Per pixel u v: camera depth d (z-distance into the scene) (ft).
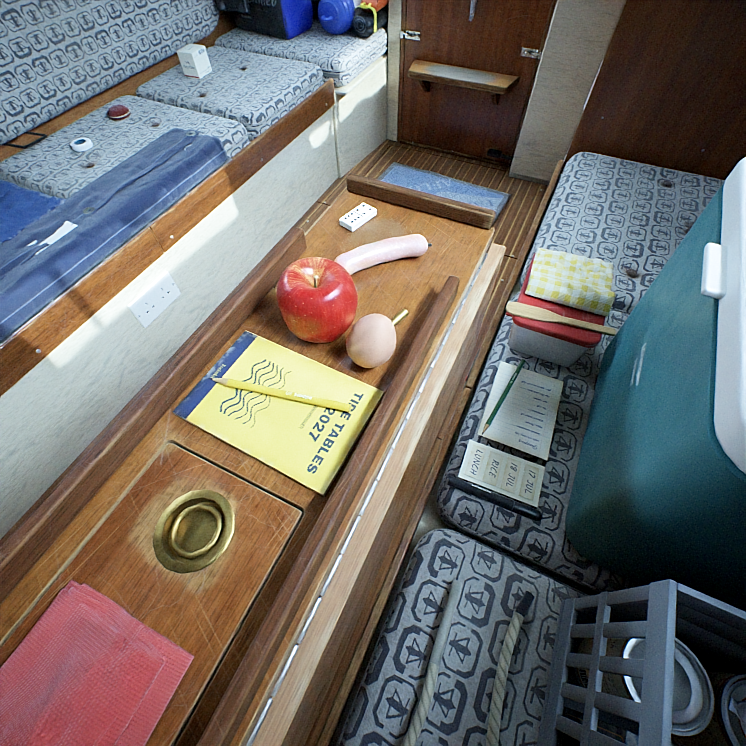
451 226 1.558
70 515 0.941
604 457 1.561
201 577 0.888
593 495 1.517
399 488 1.112
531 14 4.540
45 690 0.724
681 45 2.839
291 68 4.614
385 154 6.179
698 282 1.324
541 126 5.124
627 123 3.313
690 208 3.030
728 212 1.310
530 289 2.116
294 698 0.818
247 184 4.202
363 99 5.484
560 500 1.844
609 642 1.289
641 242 2.821
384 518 1.028
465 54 5.105
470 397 2.479
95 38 3.885
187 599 0.865
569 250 2.786
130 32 4.153
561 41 4.415
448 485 1.919
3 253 2.801
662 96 3.090
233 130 3.861
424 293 1.361
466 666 1.505
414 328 1.276
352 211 1.575
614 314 2.465
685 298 1.380
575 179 3.281
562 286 2.088
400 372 1.074
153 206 3.264
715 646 1.185
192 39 4.803
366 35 5.013
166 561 0.905
